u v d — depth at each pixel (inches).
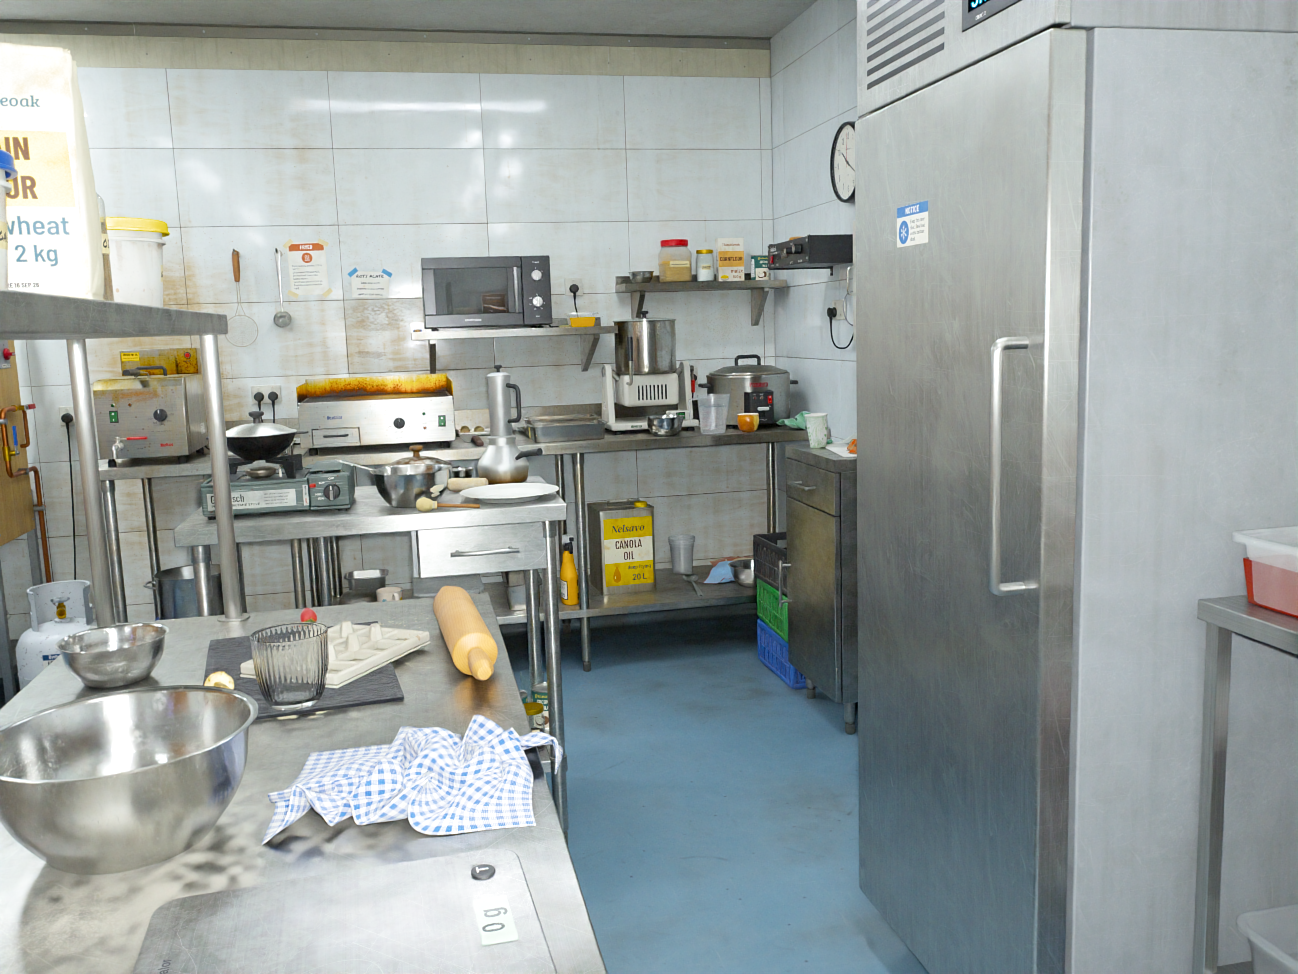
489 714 47.39
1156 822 64.91
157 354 159.86
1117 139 58.48
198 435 156.40
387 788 37.61
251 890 31.04
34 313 30.78
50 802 32.19
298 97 169.07
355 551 180.14
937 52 69.22
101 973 28.83
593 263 182.24
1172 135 59.15
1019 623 63.53
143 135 165.11
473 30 172.21
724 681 159.38
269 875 33.80
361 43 170.15
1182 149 59.39
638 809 118.03
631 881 102.74
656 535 190.87
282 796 37.72
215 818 35.73
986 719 68.02
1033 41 58.49
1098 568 61.74
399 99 172.27
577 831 113.34
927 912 78.07
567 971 28.22
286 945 28.16
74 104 40.75
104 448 146.65
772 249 159.03
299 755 43.45
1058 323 59.18
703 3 162.17
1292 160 60.94
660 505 190.30
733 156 184.93
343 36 169.33
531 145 177.55
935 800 75.69
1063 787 63.18
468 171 175.97
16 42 160.04
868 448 83.12
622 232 182.59
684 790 122.46
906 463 76.84
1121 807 64.23
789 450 145.71
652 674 163.70
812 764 128.46
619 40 178.37
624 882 102.60
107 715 39.34
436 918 29.22
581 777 126.96
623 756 132.76
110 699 39.41
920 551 75.55
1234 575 63.77
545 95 176.98
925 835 77.60
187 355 160.60
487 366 180.72
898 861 82.46
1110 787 63.88
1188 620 63.50
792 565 147.43
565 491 186.35
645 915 96.72
